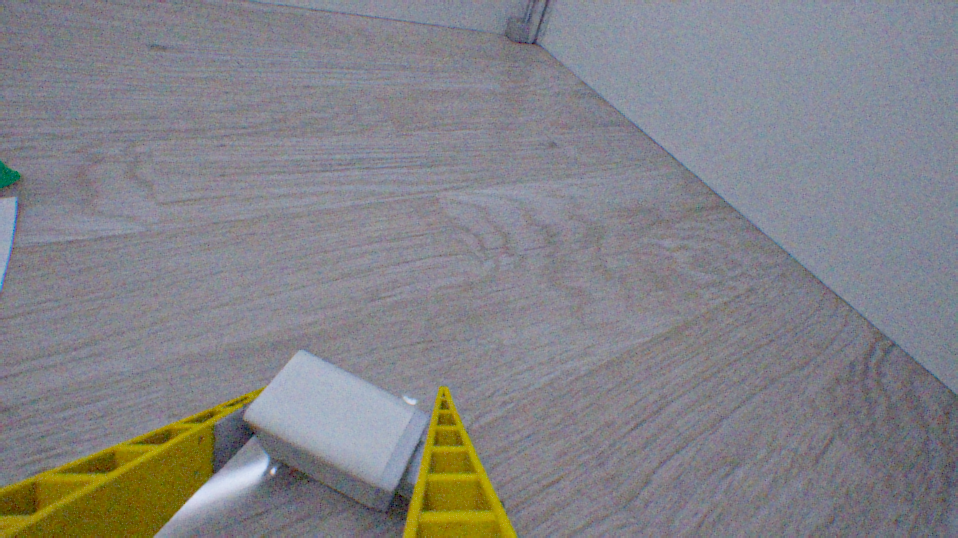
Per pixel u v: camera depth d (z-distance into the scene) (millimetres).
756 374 265
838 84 334
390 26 502
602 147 439
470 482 84
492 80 478
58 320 167
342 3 477
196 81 307
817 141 355
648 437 209
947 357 313
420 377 196
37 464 135
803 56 350
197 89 301
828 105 343
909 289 324
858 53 319
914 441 265
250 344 183
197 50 337
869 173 329
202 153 257
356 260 233
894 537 211
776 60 368
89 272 184
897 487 235
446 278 244
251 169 259
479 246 272
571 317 252
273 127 296
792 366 281
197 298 190
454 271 250
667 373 243
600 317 259
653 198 392
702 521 187
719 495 199
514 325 234
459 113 396
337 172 282
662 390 233
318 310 204
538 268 274
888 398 288
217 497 143
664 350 256
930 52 287
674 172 449
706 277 325
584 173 386
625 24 494
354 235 246
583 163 400
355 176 285
